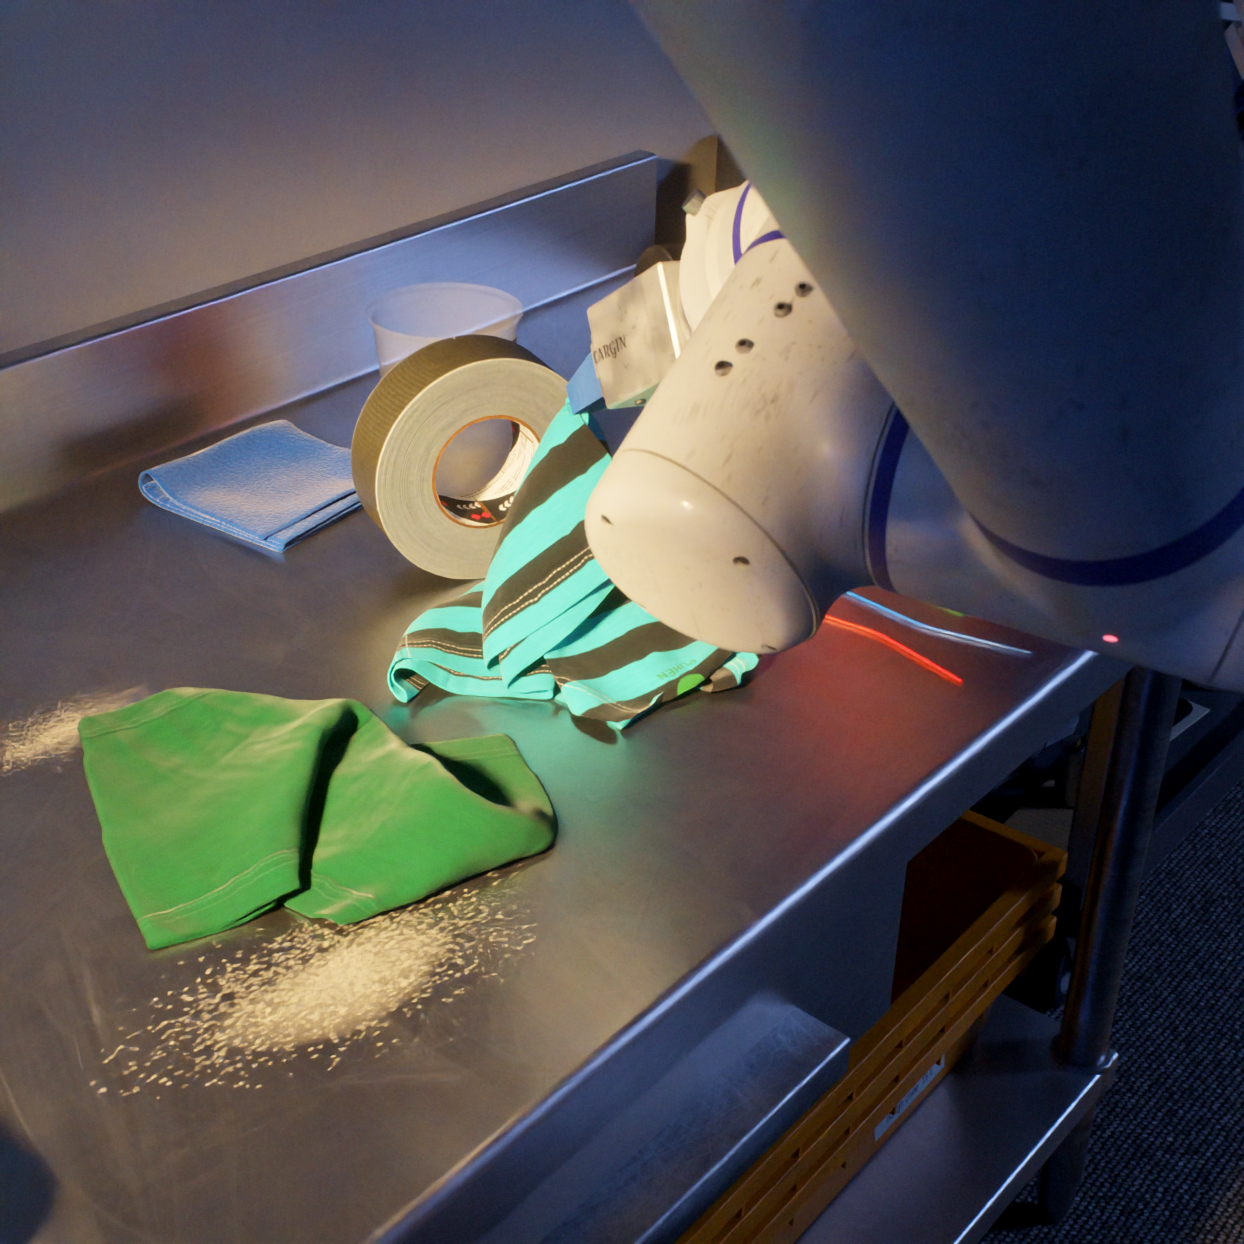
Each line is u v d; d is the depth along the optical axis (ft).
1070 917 5.857
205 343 4.233
